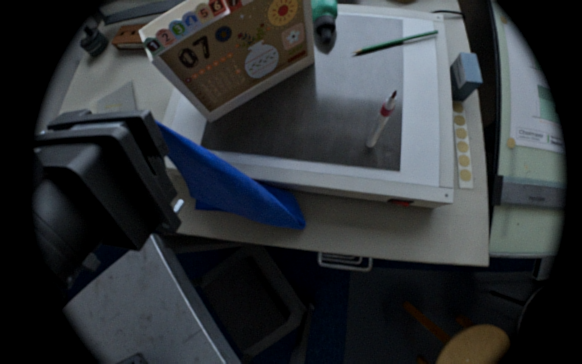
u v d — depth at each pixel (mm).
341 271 1207
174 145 208
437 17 385
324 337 1142
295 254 1251
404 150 339
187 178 305
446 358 682
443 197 318
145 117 107
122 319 379
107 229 118
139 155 106
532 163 432
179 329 366
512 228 444
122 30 514
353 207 389
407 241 368
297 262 1240
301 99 372
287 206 372
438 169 327
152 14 552
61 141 101
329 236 383
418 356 1061
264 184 367
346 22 399
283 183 354
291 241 387
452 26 449
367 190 332
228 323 907
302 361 596
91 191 92
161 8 549
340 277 1201
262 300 915
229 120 378
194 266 1293
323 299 1185
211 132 377
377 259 1201
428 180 325
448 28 448
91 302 392
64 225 91
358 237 377
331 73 377
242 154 364
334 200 395
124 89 500
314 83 376
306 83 378
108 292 393
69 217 93
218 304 928
